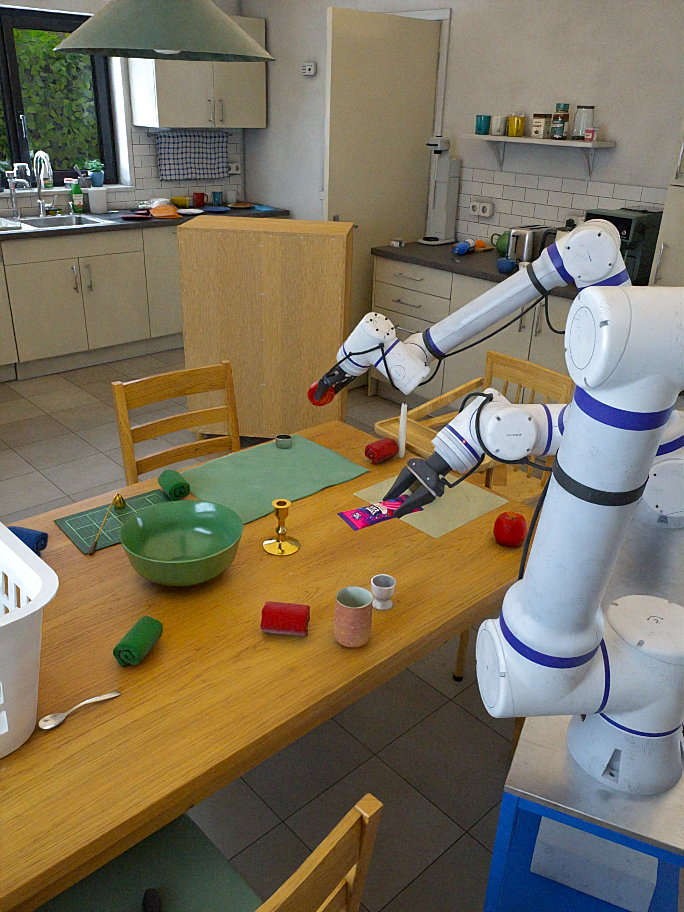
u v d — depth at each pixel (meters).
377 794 2.005
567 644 1.115
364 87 4.064
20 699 1.111
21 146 4.941
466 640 2.373
